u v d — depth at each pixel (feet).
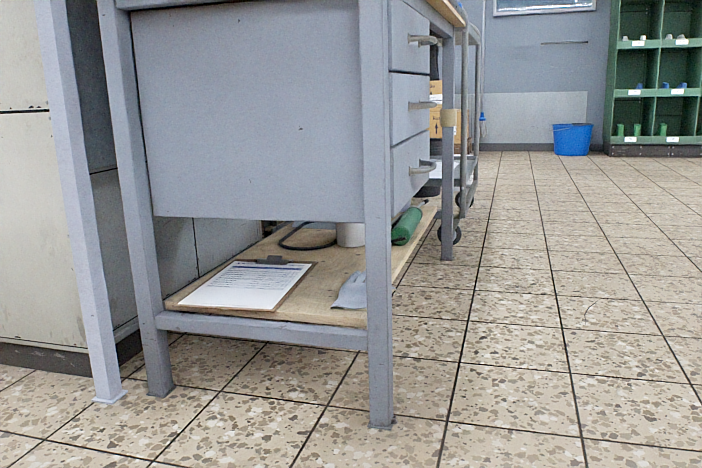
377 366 3.420
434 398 3.844
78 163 3.523
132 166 3.555
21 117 3.786
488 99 17.652
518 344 4.596
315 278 4.292
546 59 16.890
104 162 3.836
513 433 3.419
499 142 17.888
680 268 6.285
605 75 16.542
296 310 3.679
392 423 3.541
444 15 5.294
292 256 4.882
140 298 3.804
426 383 4.043
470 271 6.447
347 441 3.403
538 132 17.479
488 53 17.312
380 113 3.025
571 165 14.391
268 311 3.662
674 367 4.119
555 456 3.188
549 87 17.065
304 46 3.189
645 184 11.455
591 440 3.317
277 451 3.328
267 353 4.593
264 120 3.371
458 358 4.398
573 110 17.032
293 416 3.686
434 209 6.552
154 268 3.806
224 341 4.840
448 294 5.760
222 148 3.497
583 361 4.271
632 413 3.569
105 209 4.160
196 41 3.365
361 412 3.707
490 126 17.842
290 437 3.461
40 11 3.273
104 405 3.877
